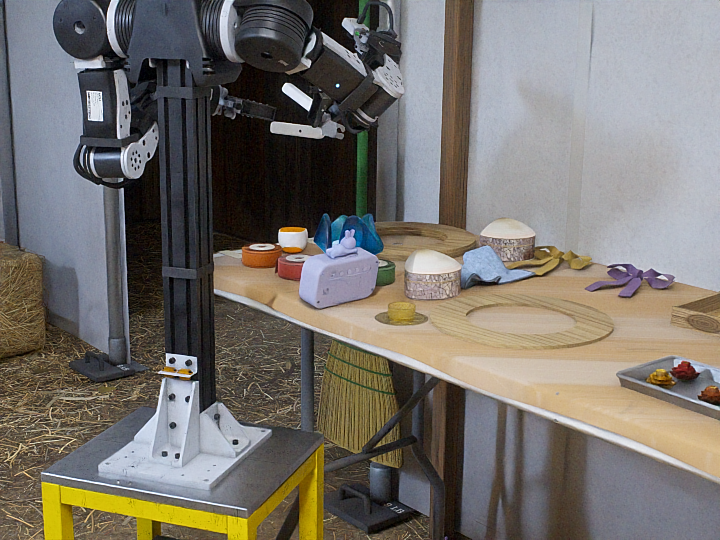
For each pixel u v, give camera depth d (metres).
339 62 1.718
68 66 3.750
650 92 2.030
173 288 1.822
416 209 2.557
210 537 2.603
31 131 4.041
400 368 2.684
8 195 4.179
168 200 1.786
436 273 1.832
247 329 4.178
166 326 1.832
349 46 4.780
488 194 2.383
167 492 1.741
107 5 1.742
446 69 2.340
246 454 1.871
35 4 3.870
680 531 2.127
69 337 4.057
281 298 1.860
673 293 1.906
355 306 1.804
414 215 2.565
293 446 1.921
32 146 4.053
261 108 2.043
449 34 2.318
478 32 2.336
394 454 2.565
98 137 1.807
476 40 2.343
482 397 2.485
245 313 4.381
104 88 1.777
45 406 3.394
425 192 2.526
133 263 5.141
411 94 2.512
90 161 1.832
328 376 2.699
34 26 3.901
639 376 1.476
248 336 4.095
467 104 2.356
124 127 1.810
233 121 5.524
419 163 2.526
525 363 1.540
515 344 1.605
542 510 2.396
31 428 3.225
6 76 4.086
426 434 2.647
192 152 1.744
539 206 2.277
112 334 3.683
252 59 1.688
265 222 5.454
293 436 1.964
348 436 2.653
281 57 1.664
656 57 2.010
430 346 1.608
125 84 1.809
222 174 5.664
